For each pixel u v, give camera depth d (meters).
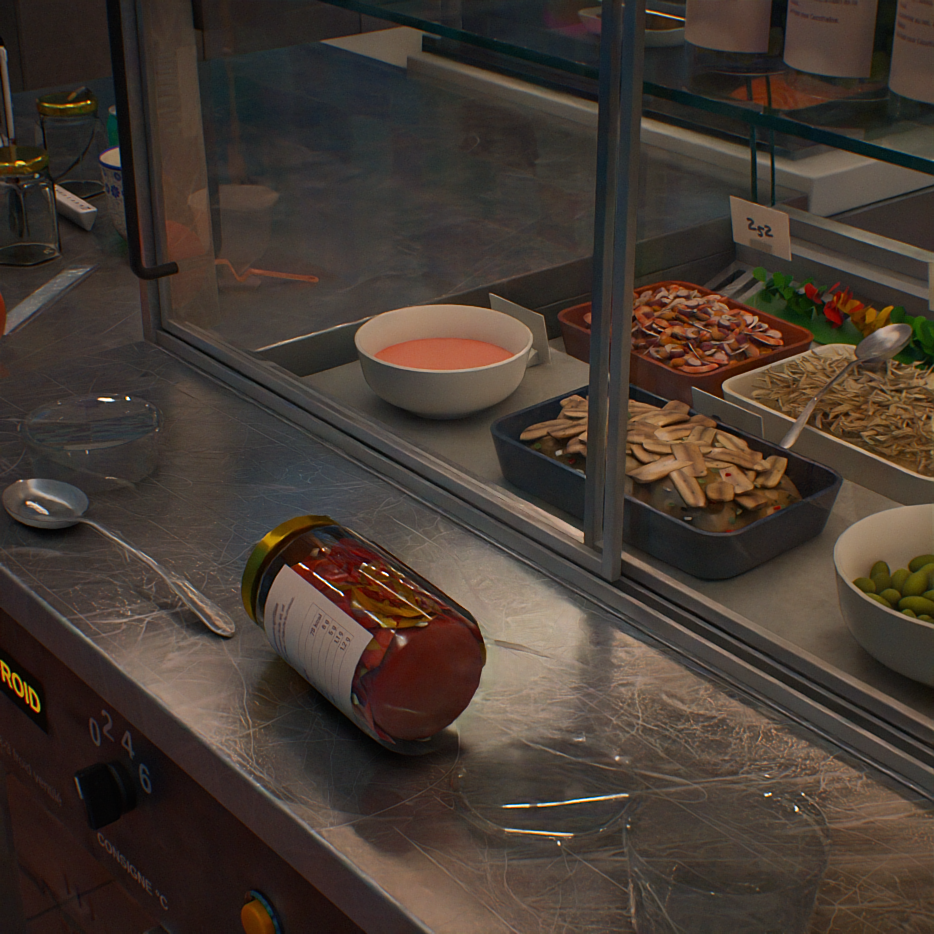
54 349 1.537
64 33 3.450
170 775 1.032
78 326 1.586
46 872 1.435
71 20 3.450
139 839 1.099
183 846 1.047
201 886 1.043
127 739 1.068
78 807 1.168
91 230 1.825
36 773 1.215
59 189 1.875
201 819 1.015
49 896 1.437
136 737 1.056
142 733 1.047
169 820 1.052
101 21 3.491
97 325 1.588
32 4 3.387
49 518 1.157
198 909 1.056
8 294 1.657
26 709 1.191
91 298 1.649
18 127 2.174
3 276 1.701
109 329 1.580
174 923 1.093
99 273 1.709
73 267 1.720
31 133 2.151
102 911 1.324
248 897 0.984
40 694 1.162
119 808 1.087
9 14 3.411
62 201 1.840
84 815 1.164
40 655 1.144
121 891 1.311
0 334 1.504
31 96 2.308
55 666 1.128
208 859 1.023
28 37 3.405
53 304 1.634
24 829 1.448
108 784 1.083
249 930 0.980
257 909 0.972
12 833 1.476
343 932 0.912
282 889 0.956
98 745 1.108
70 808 1.181
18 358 1.519
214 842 1.009
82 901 1.383
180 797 1.030
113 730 1.082
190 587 1.056
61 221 1.850
